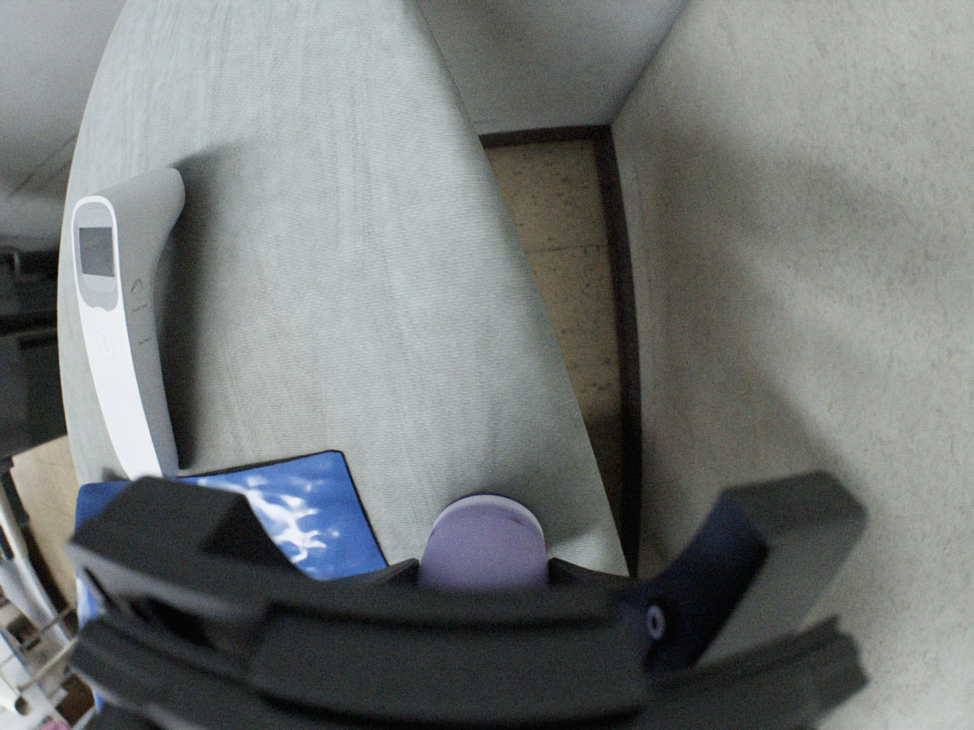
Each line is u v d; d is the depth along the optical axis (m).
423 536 0.156
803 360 0.328
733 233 0.440
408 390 0.147
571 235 1.000
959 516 0.117
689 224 0.565
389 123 0.135
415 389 0.147
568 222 0.996
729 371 0.496
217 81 0.136
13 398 0.399
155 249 0.124
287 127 0.137
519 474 0.149
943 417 0.147
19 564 1.261
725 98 0.377
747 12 0.269
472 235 0.139
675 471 0.726
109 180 0.146
